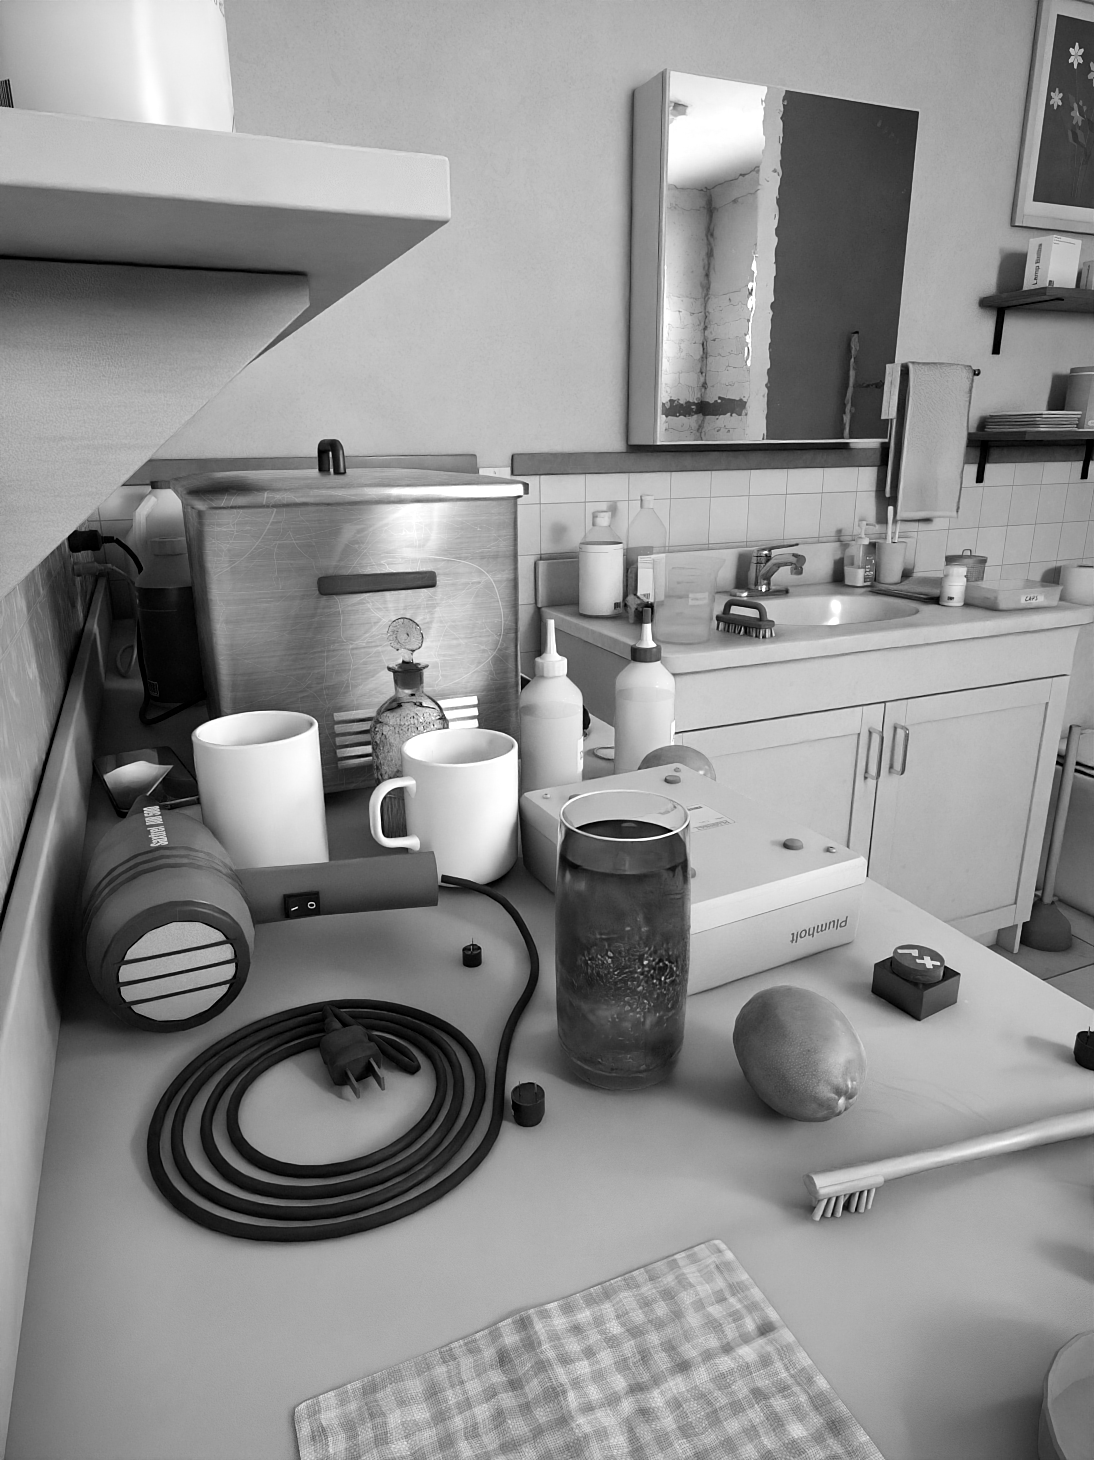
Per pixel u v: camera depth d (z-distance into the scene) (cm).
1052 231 231.3
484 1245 36.6
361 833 75.4
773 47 190.1
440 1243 36.7
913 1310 33.7
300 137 160.9
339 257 36.4
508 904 59.0
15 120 25.5
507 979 54.7
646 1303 34.0
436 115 168.5
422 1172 39.7
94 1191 39.5
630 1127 42.8
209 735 64.9
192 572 93.4
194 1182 39.3
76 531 109.8
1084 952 222.8
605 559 183.4
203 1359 32.2
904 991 50.9
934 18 202.8
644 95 177.9
